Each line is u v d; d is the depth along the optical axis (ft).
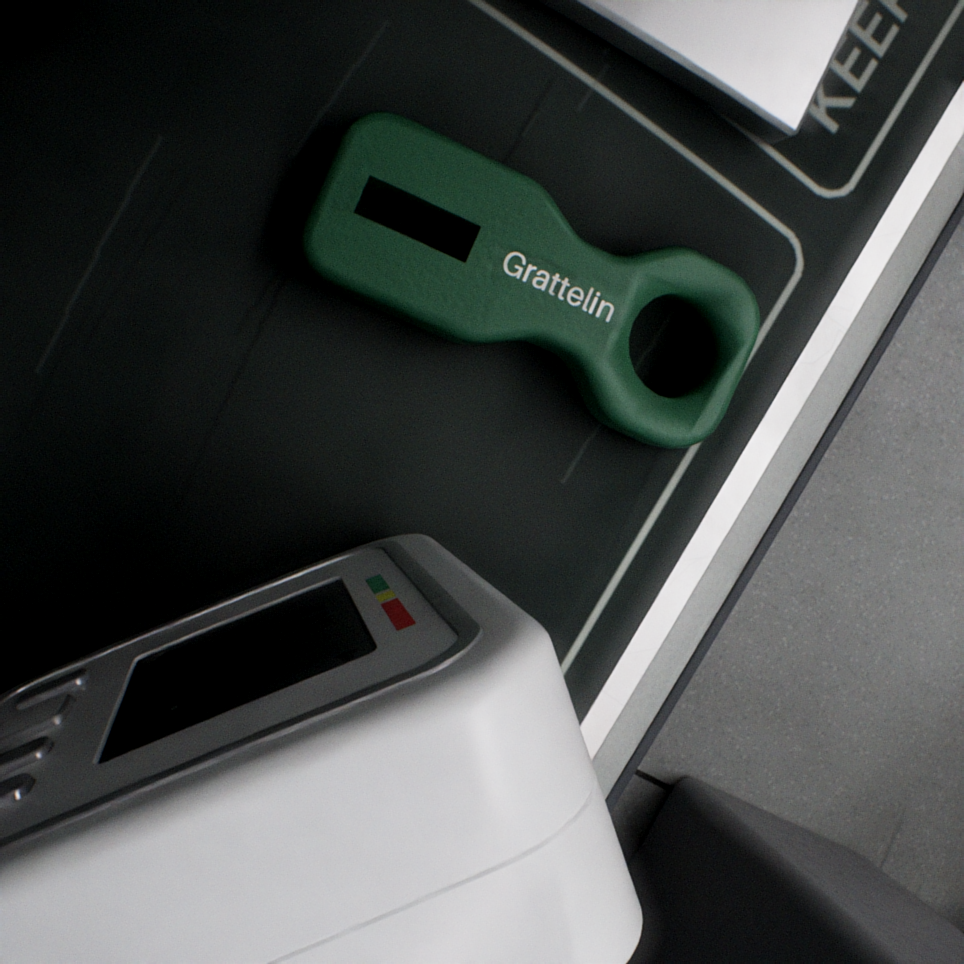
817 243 0.800
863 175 0.794
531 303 0.697
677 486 0.824
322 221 0.637
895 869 4.908
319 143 0.663
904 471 4.281
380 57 0.656
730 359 0.755
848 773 4.643
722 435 0.823
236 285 0.675
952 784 4.870
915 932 3.512
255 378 0.698
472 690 0.406
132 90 0.612
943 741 4.773
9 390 0.645
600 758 0.875
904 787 4.775
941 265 4.055
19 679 0.703
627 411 0.742
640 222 0.751
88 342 0.654
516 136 0.703
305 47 0.639
